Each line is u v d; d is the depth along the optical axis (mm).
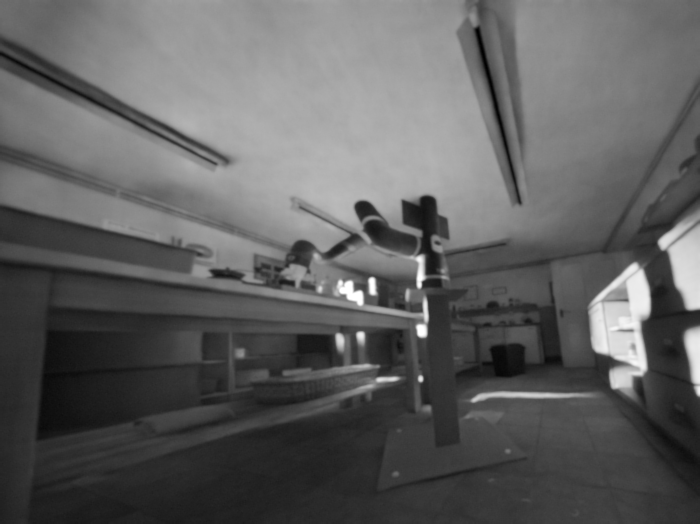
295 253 1060
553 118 1526
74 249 511
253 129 1498
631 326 1078
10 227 452
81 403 865
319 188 2078
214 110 1370
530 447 889
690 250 530
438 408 922
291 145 1629
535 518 537
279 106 1366
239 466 853
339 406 1597
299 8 978
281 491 689
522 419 1205
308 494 670
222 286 602
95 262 436
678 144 1608
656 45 1165
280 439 1096
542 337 4207
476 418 1201
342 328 1634
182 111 1366
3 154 1517
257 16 995
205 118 1413
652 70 1275
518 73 1258
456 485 676
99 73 1166
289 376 1171
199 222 2354
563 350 3180
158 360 1016
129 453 531
